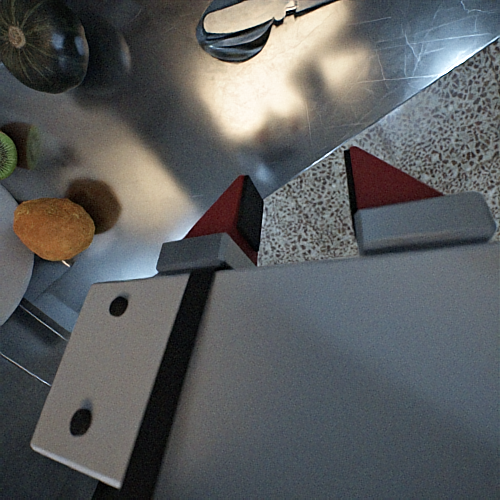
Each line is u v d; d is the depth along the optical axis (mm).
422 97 881
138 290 76
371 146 977
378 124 937
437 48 204
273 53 217
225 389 52
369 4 195
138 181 284
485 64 815
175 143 261
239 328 57
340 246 1201
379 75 218
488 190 1016
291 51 215
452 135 931
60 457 60
